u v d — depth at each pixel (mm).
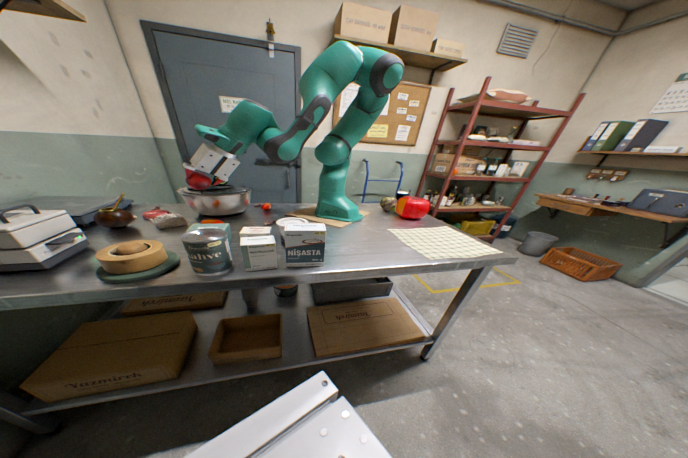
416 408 933
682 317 1612
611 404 997
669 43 1718
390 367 1102
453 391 1009
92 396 732
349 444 263
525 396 1007
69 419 826
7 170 755
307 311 1115
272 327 1046
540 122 2340
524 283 1921
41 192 859
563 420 924
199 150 623
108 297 456
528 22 1781
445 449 809
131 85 1458
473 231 2780
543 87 2124
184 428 822
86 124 1086
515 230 2939
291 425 283
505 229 2844
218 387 965
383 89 626
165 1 1313
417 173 2378
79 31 1083
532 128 2362
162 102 1579
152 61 1448
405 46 1517
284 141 592
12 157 772
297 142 613
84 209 724
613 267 1946
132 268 471
